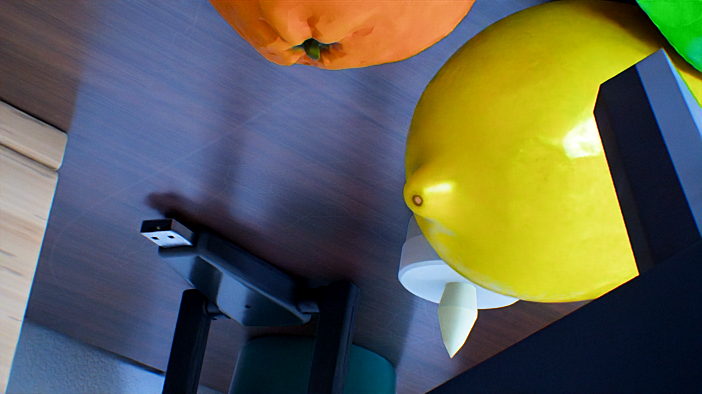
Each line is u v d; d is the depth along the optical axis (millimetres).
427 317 560
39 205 448
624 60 315
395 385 642
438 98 323
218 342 625
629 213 134
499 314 546
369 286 540
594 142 307
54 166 454
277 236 510
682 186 130
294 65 400
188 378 552
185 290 568
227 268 517
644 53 317
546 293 324
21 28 404
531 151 308
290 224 499
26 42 411
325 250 515
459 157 314
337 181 463
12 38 410
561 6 329
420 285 478
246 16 277
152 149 462
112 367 675
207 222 508
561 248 312
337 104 417
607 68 312
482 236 315
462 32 372
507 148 309
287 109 424
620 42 318
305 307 539
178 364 556
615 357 95
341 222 491
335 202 477
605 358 95
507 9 359
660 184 133
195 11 382
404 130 425
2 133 443
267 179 469
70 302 606
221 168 467
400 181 456
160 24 391
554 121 308
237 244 522
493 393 99
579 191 307
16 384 643
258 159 457
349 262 522
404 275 472
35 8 393
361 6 270
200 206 497
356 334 589
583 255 314
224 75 411
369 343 597
